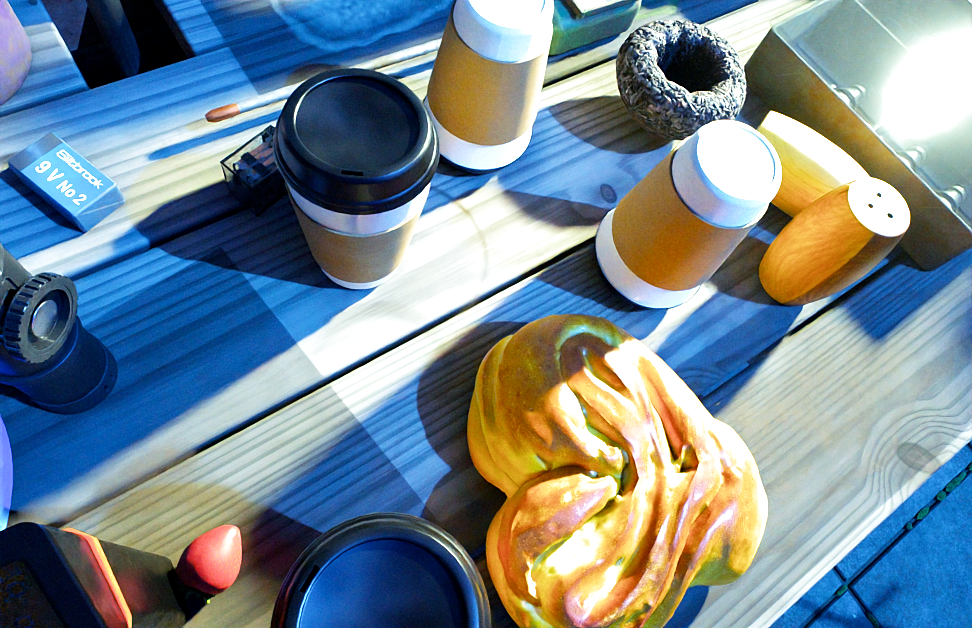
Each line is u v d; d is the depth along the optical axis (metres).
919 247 0.414
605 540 0.274
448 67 0.323
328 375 0.326
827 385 0.374
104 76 0.511
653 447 0.290
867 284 0.410
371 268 0.310
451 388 0.333
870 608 1.205
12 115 0.348
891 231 0.320
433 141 0.264
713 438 0.300
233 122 0.371
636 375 0.300
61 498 0.282
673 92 0.373
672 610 0.283
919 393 0.384
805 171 0.379
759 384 0.366
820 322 0.391
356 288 0.338
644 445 0.288
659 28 0.395
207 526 0.288
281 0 0.413
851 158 0.386
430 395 0.330
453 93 0.331
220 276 0.334
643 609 0.272
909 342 0.397
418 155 0.252
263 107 0.379
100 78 0.511
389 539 0.198
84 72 0.501
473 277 0.360
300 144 0.244
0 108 0.349
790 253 0.356
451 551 0.200
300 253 0.347
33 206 0.331
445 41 0.318
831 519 0.342
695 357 0.366
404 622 0.191
